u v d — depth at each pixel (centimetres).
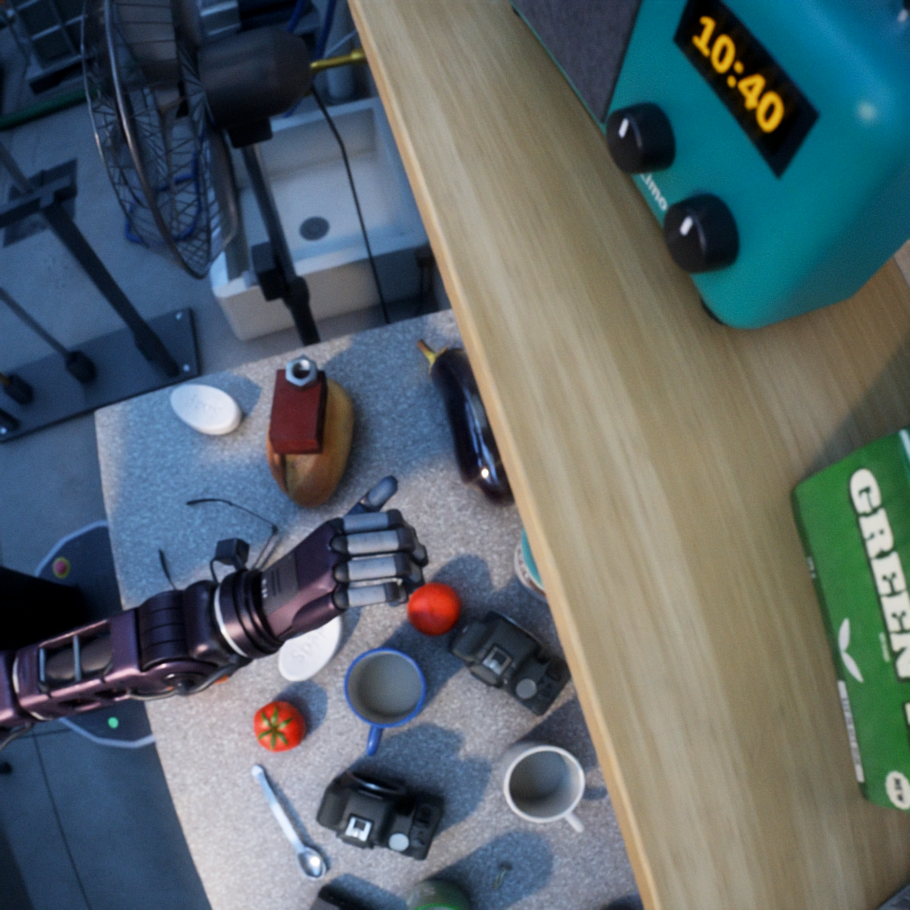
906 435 18.6
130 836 141.3
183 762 68.8
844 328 28.6
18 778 142.0
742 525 25.5
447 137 30.2
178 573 75.3
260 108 69.0
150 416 80.7
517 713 73.3
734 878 21.3
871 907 20.8
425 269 178.1
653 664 23.8
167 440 79.9
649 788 22.4
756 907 20.9
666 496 25.7
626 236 29.1
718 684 23.7
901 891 20.8
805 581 25.0
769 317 24.3
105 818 142.0
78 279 186.2
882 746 20.7
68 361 162.1
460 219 28.8
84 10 50.1
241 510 78.1
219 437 80.5
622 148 23.9
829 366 27.9
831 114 15.1
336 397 75.7
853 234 18.8
